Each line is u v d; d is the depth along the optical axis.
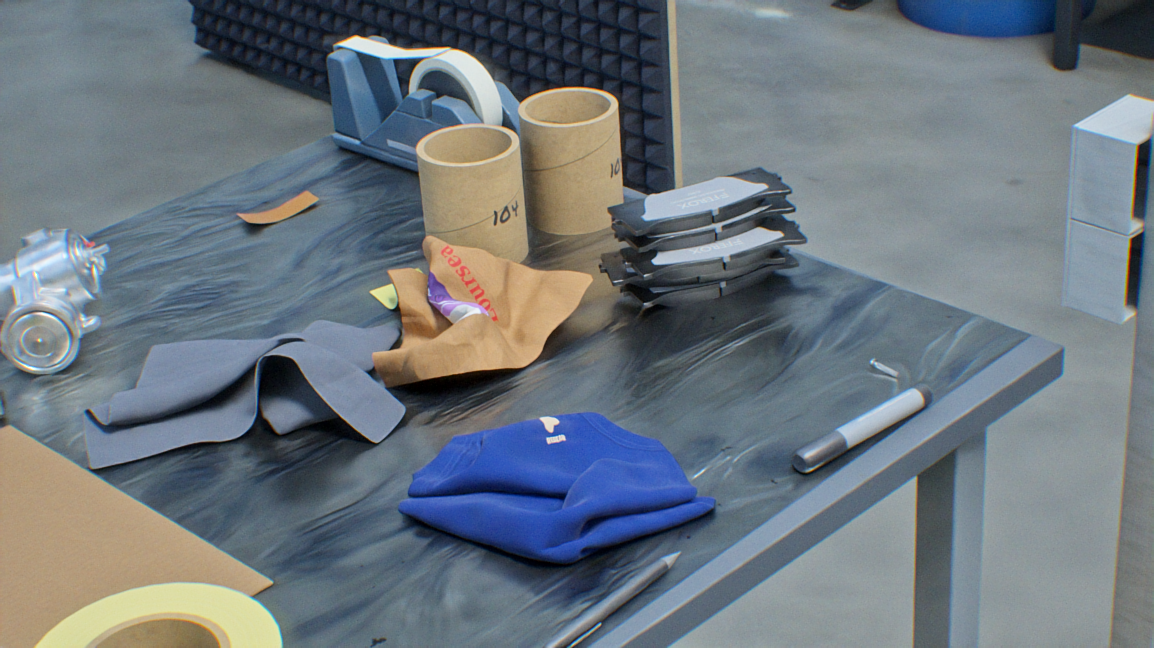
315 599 1.321
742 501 1.386
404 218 1.826
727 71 4.343
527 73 3.810
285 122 4.271
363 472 1.454
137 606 1.152
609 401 1.516
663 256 1.615
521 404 1.522
